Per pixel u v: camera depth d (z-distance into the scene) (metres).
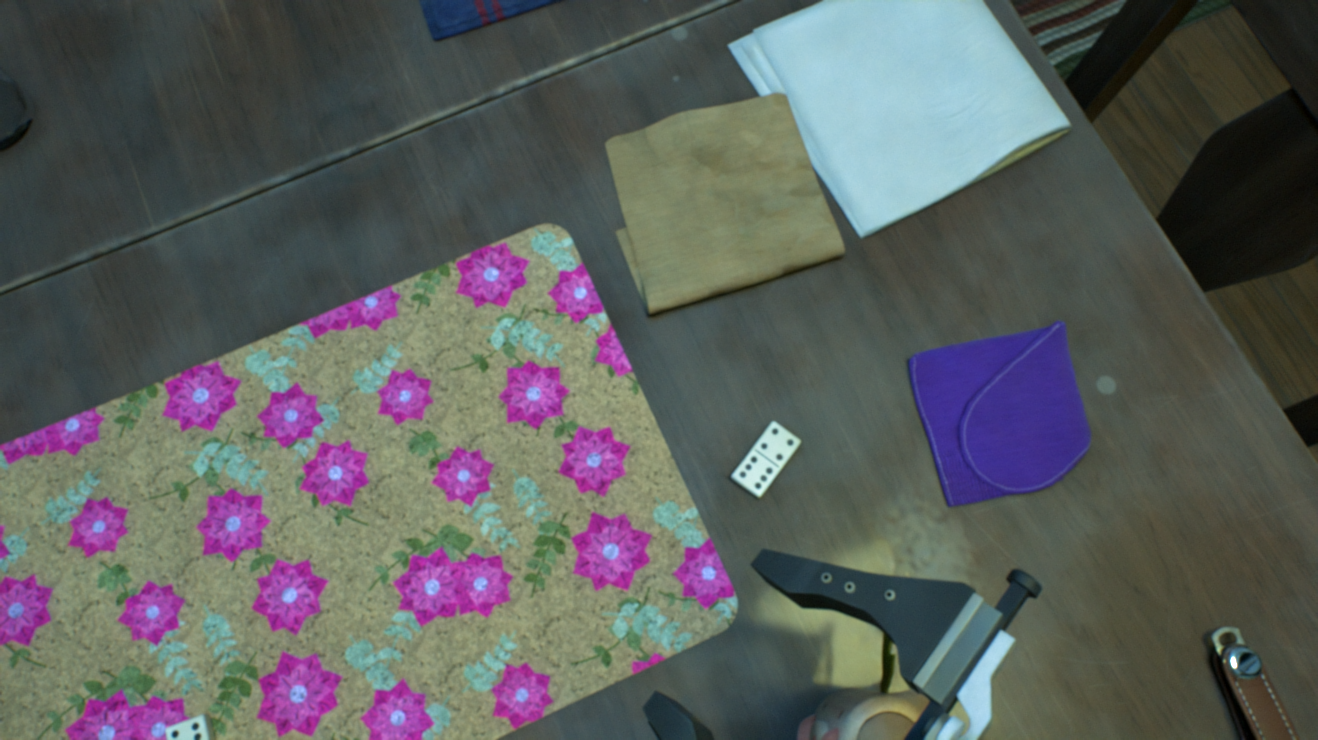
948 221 0.680
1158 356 0.651
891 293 0.664
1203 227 0.762
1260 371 1.443
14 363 0.648
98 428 0.632
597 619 0.597
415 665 0.589
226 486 0.621
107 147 0.696
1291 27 0.630
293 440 0.630
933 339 0.654
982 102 0.685
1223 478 0.626
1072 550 0.613
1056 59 1.595
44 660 0.590
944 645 0.340
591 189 0.687
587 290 0.661
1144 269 0.669
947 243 0.675
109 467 0.625
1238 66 1.597
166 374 0.646
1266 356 1.450
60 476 0.623
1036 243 0.675
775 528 0.617
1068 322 0.658
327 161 0.695
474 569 0.606
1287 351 1.453
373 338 0.651
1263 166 0.691
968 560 0.611
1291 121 0.659
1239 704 0.569
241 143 0.697
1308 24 0.619
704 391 0.643
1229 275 0.755
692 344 0.653
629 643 0.593
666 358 0.650
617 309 0.660
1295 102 0.651
